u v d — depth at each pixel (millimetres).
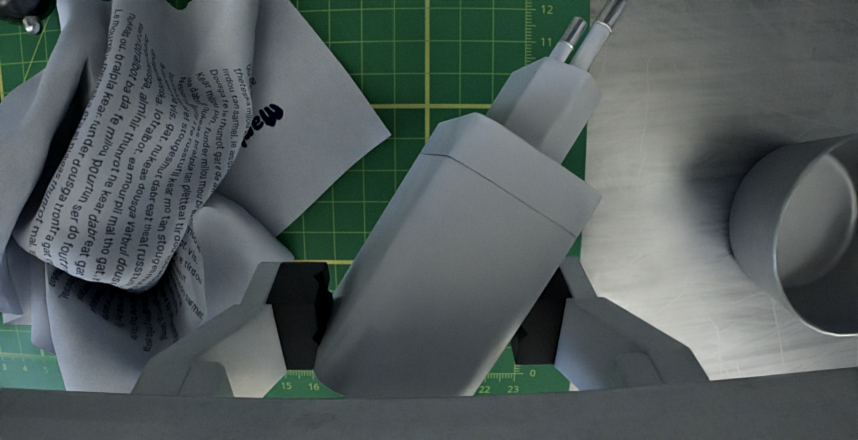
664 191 163
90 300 140
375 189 162
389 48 153
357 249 166
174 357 80
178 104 132
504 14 150
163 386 74
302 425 59
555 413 61
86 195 116
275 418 60
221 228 151
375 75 154
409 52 153
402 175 161
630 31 153
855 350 174
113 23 122
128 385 121
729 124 158
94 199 118
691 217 164
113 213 122
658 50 154
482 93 155
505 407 62
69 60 114
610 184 163
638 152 160
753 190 149
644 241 166
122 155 121
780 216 130
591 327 91
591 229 166
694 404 61
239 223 150
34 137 110
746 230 149
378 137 148
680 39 153
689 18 151
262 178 160
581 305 93
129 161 123
